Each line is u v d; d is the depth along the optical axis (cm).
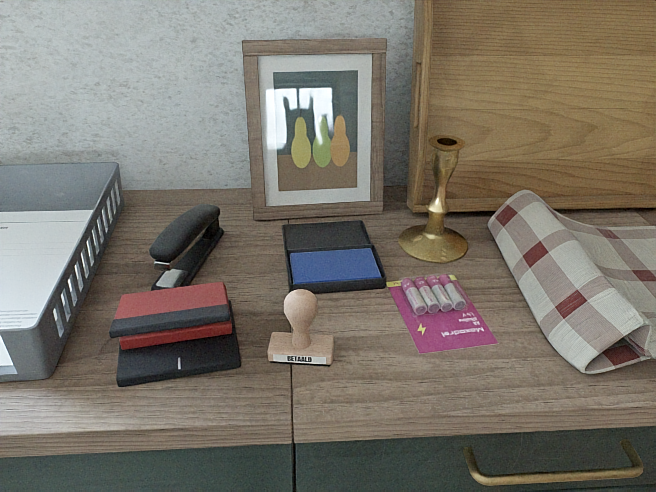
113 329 46.5
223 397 49.9
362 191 77.0
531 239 64.4
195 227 64.0
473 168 78.8
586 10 73.5
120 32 72.9
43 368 50.4
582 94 76.7
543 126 77.7
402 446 53.7
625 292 62.2
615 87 76.8
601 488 60.1
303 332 52.0
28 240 70.2
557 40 74.3
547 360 54.5
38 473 52.1
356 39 69.3
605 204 78.0
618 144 79.3
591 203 77.8
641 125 78.7
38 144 80.2
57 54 73.8
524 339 57.0
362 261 65.9
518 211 68.7
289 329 57.8
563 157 79.2
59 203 78.1
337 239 72.0
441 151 63.7
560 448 55.6
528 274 62.0
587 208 78.0
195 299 52.8
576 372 53.2
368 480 56.2
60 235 71.3
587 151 79.2
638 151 79.8
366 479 56.1
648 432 55.2
